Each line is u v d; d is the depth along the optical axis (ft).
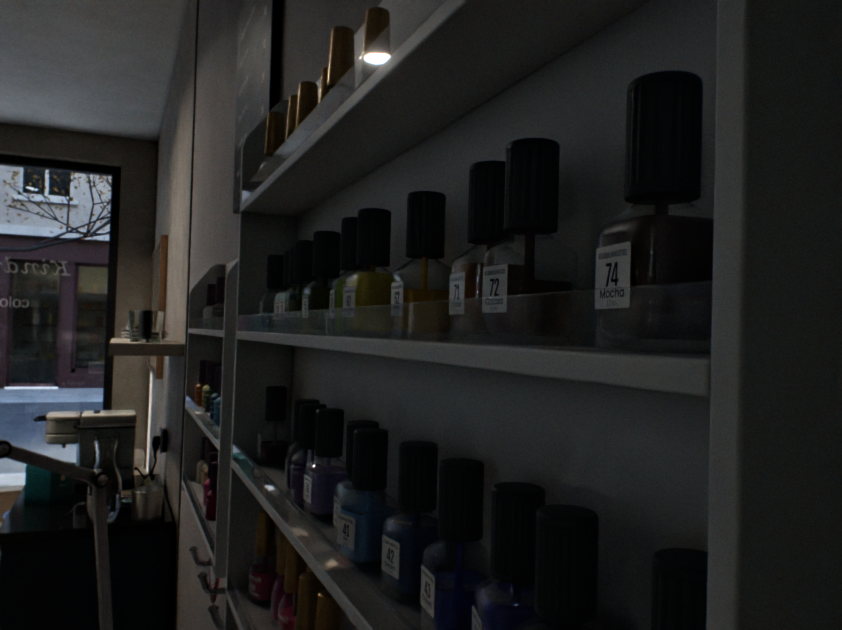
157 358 9.866
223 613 3.893
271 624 2.062
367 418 1.672
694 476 0.724
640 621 0.790
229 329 2.634
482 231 0.951
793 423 0.456
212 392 3.581
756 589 0.442
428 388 1.349
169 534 6.740
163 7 8.077
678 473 0.745
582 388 0.901
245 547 2.350
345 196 1.907
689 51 0.752
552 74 0.993
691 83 0.620
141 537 6.643
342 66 1.594
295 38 2.732
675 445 0.750
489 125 1.160
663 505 0.763
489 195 0.949
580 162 0.924
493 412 1.112
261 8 3.208
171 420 8.073
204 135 5.799
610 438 0.848
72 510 6.943
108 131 13.346
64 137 13.344
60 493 7.263
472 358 0.771
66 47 9.321
